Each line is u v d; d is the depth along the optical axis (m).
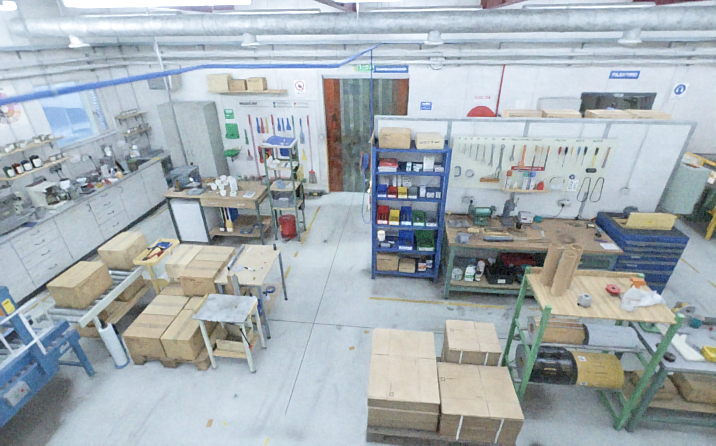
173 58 6.344
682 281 4.653
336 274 4.863
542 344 2.781
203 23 3.822
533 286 2.698
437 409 2.663
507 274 4.470
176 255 4.089
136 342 3.395
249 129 6.801
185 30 3.888
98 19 3.955
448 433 2.725
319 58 6.056
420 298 4.409
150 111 6.877
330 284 4.672
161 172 6.724
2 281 4.077
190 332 3.396
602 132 3.930
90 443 2.885
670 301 4.314
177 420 3.049
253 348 3.737
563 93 5.869
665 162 4.003
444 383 2.811
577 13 3.400
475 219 4.407
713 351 2.596
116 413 3.111
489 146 4.103
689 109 5.762
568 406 3.126
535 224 4.322
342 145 9.056
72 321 3.313
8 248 4.125
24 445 2.876
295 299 4.416
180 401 3.206
